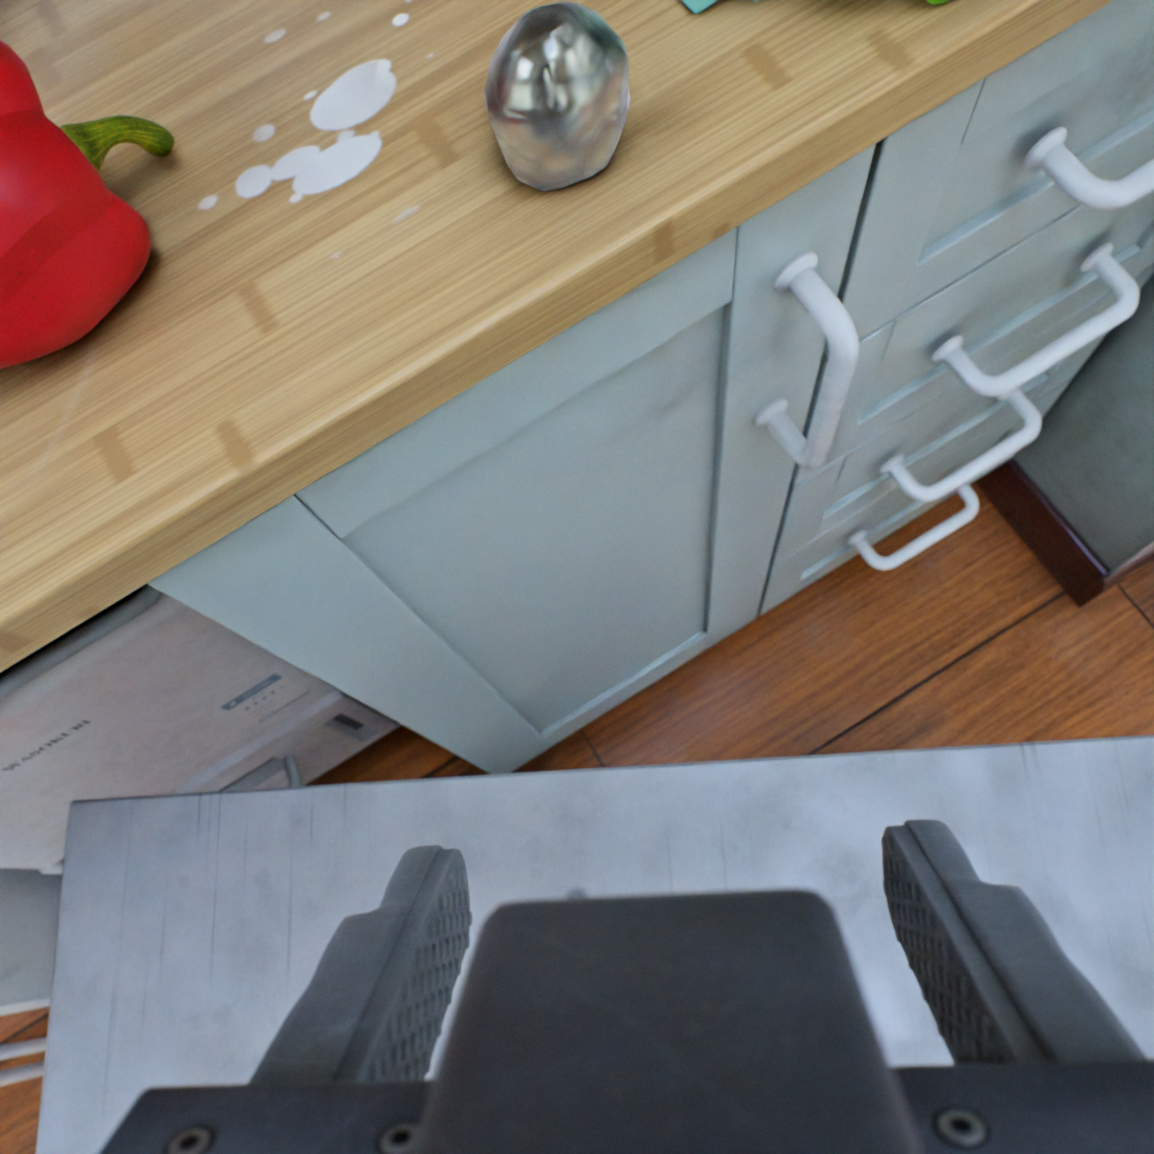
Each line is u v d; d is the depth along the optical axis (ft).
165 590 1.156
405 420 1.066
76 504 1.001
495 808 1.453
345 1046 0.415
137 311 1.060
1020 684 3.445
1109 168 1.635
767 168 1.034
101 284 0.980
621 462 1.621
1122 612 3.473
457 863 0.596
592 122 0.944
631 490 1.752
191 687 2.312
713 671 3.585
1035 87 1.269
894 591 3.589
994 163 1.434
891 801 1.390
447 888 0.566
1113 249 2.077
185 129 1.124
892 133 1.174
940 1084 0.302
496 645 2.083
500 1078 0.217
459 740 2.511
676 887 1.392
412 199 1.058
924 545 2.994
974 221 1.558
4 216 0.872
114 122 1.016
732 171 1.021
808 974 0.243
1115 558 3.192
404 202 1.058
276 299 1.043
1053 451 3.170
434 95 1.095
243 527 1.133
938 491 2.451
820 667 3.543
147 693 2.216
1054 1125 0.282
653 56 1.074
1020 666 3.462
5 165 0.867
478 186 1.053
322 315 1.030
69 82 1.166
